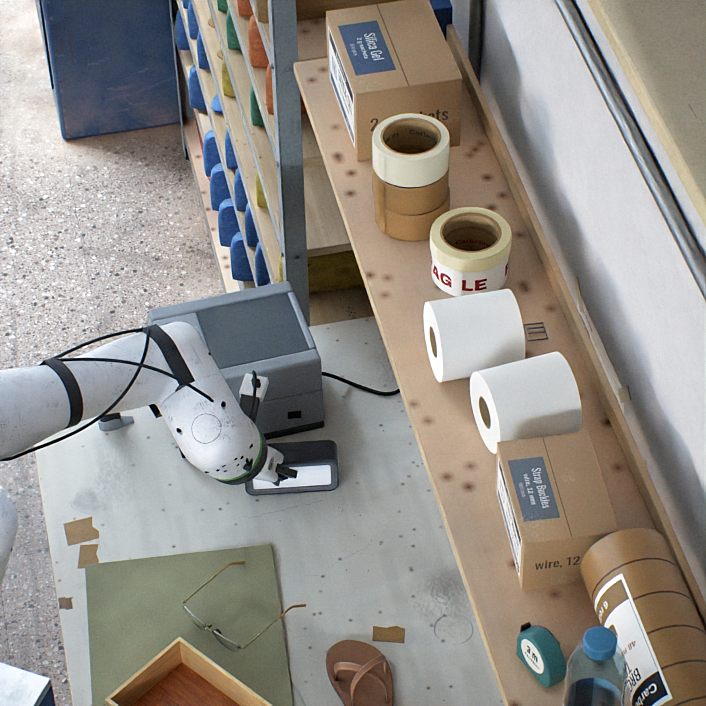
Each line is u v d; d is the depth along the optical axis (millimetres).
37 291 5033
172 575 3220
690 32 2442
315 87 3123
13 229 5199
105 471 3385
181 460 3399
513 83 3031
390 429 3440
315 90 3117
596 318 2789
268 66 3479
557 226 2915
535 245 2847
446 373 2621
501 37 3058
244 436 2972
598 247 2721
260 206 3975
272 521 3301
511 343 2615
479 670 3084
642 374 2614
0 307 4995
